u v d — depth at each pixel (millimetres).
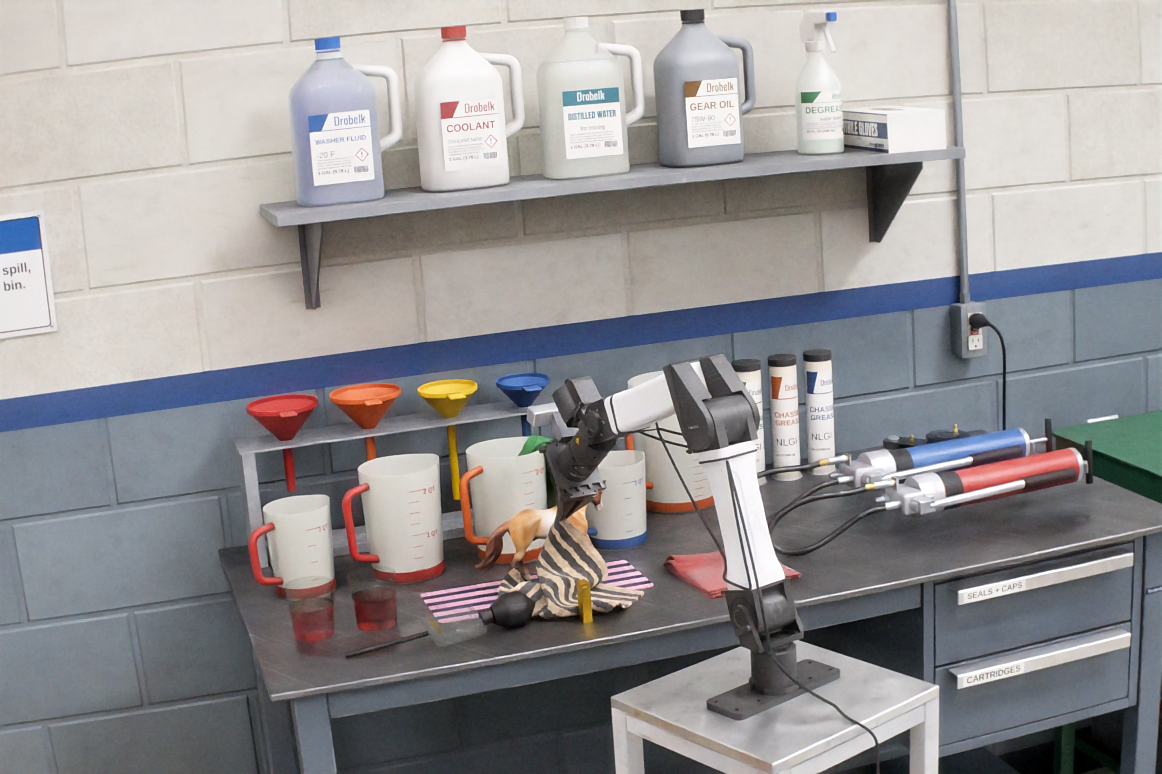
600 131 2922
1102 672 2814
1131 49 3430
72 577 2968
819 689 2238
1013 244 3427
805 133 3083
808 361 3179
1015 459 2867
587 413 2431
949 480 2805
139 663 3041
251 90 2900
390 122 2862
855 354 3362
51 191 2825
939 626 2685
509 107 3048
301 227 2971
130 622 3021
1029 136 3391
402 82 2983
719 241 3225
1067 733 3506
